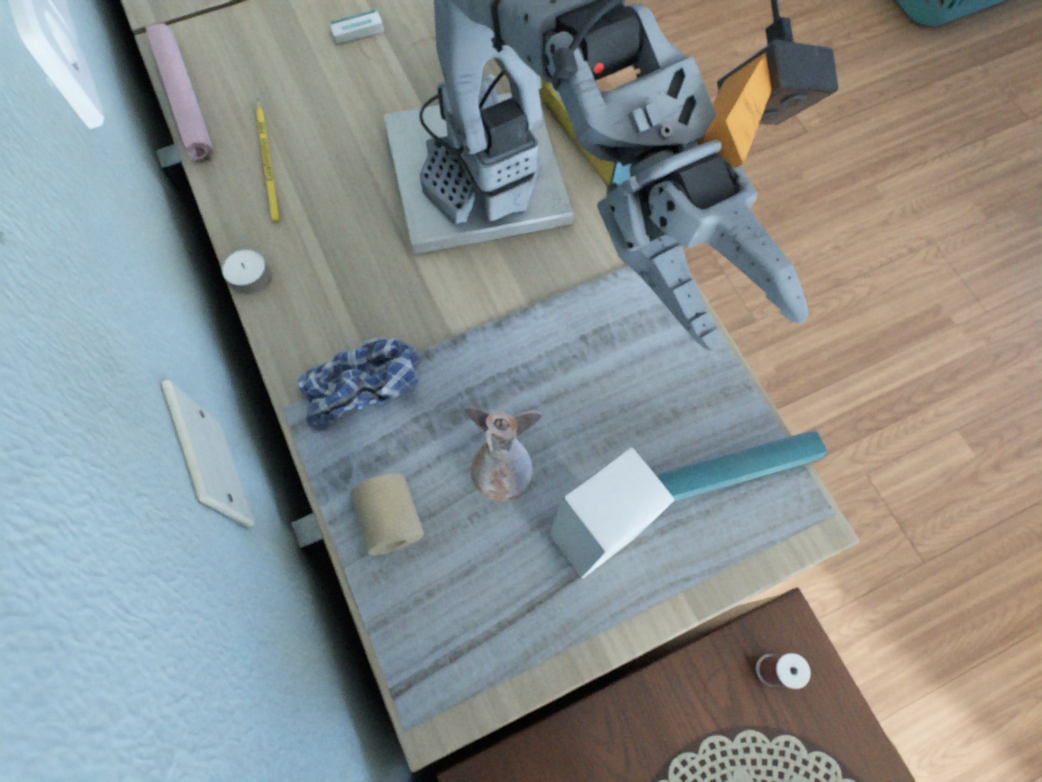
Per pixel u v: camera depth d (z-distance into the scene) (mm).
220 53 717
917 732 1213
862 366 1453
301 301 619
